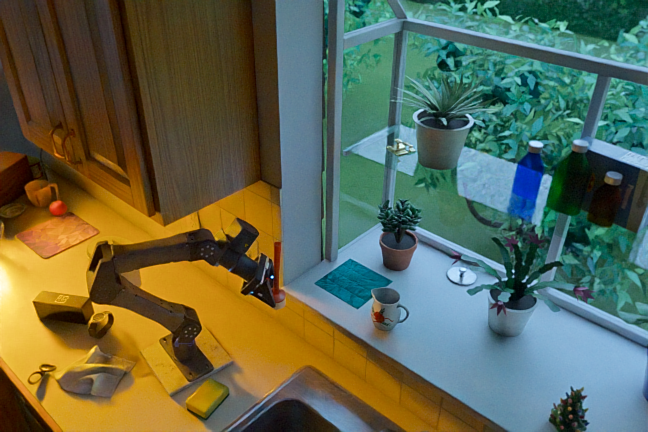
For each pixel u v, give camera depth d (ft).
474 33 4.555
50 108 4.618
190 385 4.891
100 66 3.742
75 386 4.825
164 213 4.150
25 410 5.595
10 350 5.223
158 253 4.373
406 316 4.609
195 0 3.677
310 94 4.508
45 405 4.715
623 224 3.935
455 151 4.539
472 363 4.453
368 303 5.027
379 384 4.827
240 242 4.629
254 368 5.068
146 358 5.100
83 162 4.556
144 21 3.467
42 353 5.195
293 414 4.867
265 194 4.832
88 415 4.636
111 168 4.309
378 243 5.789
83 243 6.629
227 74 4.103
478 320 4.859
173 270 6.223
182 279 6.096
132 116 3.727
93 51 3.704
